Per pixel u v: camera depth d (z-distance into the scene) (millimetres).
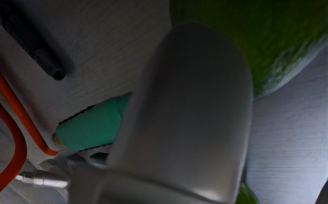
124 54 99
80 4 92
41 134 220
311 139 83
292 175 100
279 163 99
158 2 76
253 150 101
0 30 132
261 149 98
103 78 117
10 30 110
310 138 83
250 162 107
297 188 104
